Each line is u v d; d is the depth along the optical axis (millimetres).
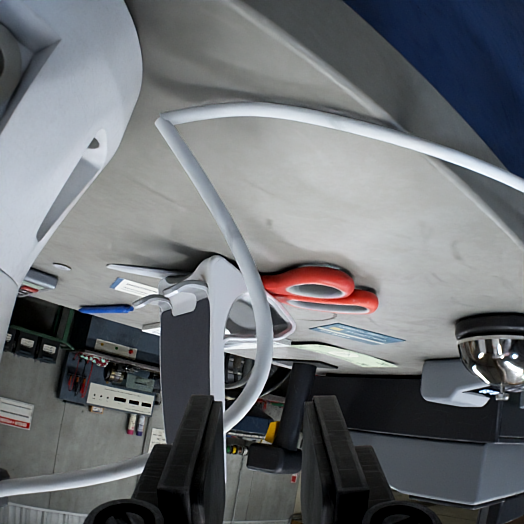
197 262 317
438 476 623
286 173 182
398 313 361
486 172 145
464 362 341
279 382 1773
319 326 456
